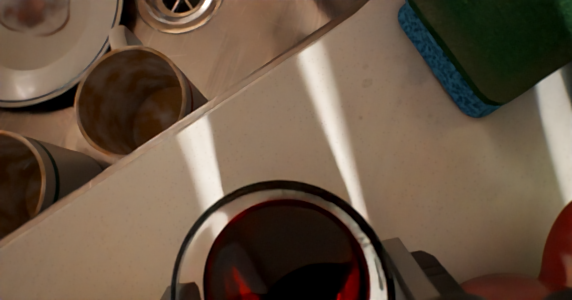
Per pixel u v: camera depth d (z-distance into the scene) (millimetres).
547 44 164
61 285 199
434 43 179
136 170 205
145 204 202
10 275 203
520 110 191
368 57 202
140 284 196
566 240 165
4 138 316
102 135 322
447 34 169
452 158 191
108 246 200
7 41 414
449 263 184
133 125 384
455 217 187
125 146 353
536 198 185
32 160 374
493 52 165
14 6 419
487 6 168
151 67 338
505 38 166
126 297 195
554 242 166
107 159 388
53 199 303
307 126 200
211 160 202
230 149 202
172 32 403
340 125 198
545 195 184
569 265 161
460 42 167
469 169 189
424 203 189
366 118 198
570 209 161
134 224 201
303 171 197
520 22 166
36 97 389
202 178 201
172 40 402
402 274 99
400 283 95
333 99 201
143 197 202
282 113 202
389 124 196
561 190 184
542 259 166
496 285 159
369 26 205
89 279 198
